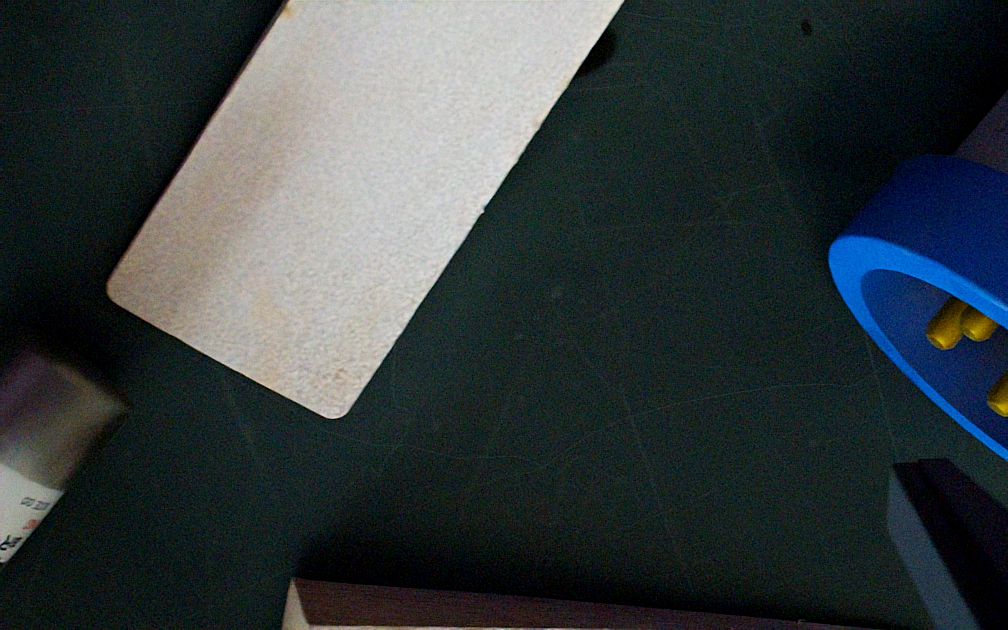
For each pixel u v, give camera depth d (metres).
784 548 0.333
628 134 0.318
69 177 0.291
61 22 0.289
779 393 0.331
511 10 0.294
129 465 0.297
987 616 0.108
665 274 0.322
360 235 0.298
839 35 0.329
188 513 0.300
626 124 0.318
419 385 0.310
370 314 0.302
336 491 0.307
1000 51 0.339
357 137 0.294
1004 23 0.339
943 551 0.117
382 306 0.302
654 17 0.318
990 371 0.332
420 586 0.313
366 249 0.299
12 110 0.287
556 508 0.319
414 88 0.294
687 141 0.322
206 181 0.291
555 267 0.316
